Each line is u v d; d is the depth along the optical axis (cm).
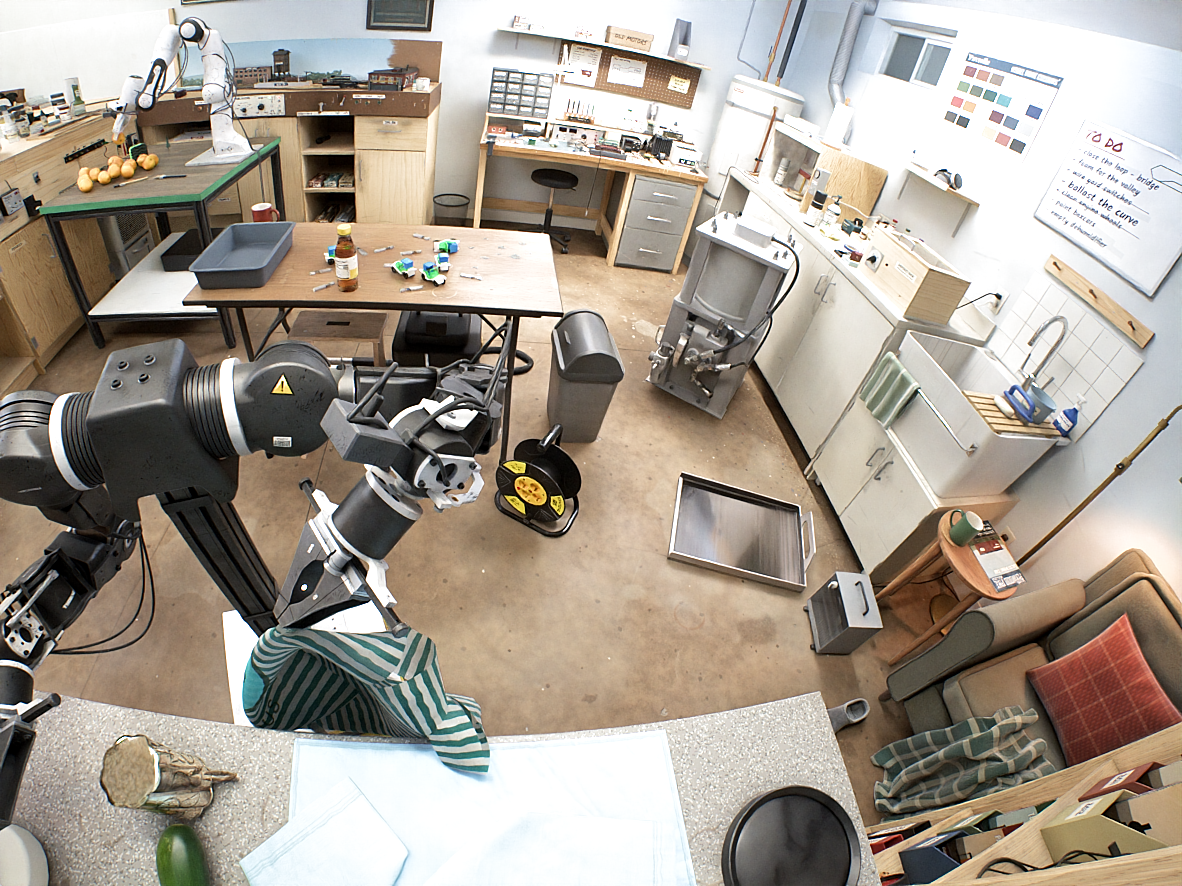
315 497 40.4
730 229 213.4
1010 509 170.7
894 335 176.8
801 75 306.5
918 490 160.9
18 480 31.1
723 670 155.2
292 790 41.5
